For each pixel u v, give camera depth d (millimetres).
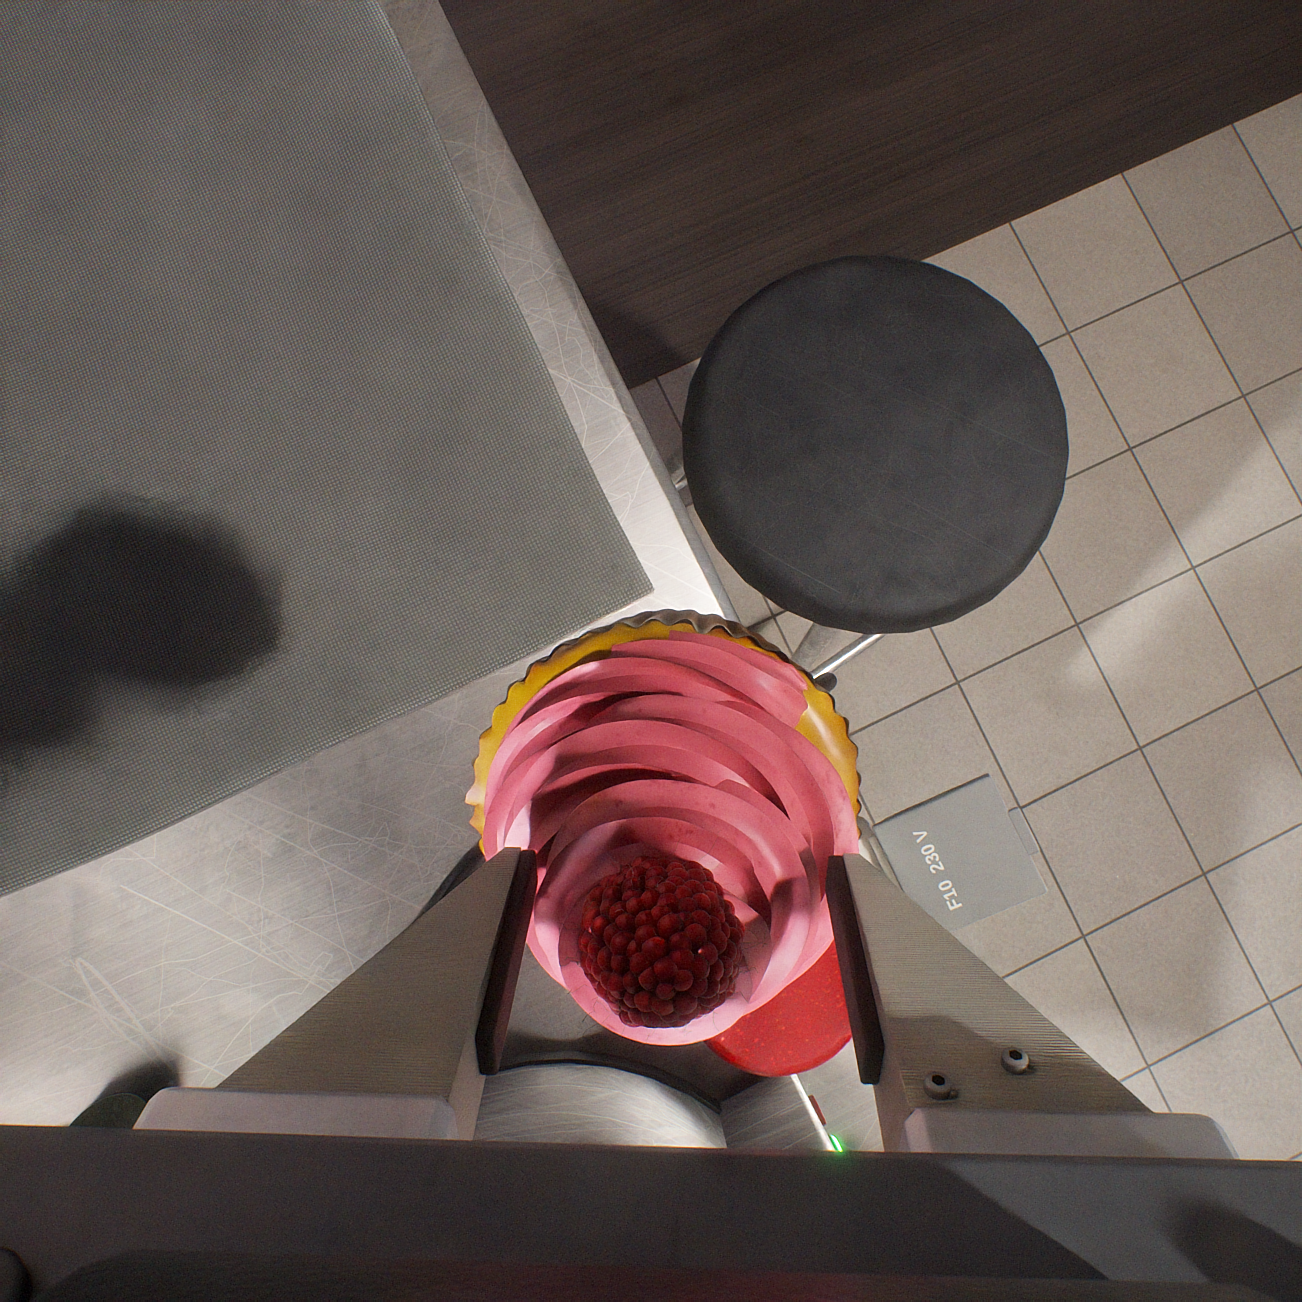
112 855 384
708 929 105
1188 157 1425
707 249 1387
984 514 721
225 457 389
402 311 389
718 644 138
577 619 381
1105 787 1323
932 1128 83
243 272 398
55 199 399
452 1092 89
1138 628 1348
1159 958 1301
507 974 107
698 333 1373
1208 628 1351
